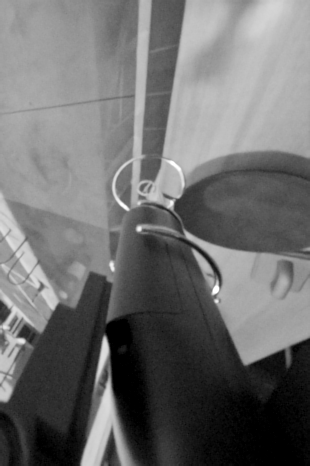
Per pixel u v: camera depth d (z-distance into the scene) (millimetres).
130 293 66
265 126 254
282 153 261
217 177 317
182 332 51
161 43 894
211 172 328
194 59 252
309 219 273
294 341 462
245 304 476
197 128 299
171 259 80
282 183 280
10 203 3531
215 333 54
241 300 475
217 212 365
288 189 281
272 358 2089
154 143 1207
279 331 469
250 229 336
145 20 873
